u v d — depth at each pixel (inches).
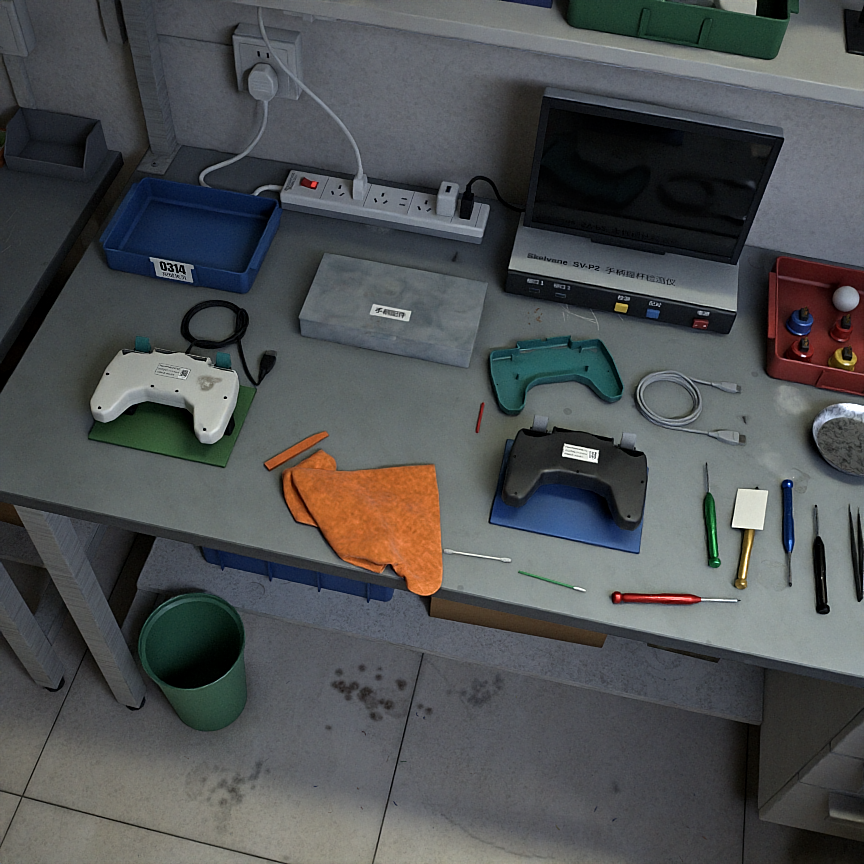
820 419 48.92
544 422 46.06
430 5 40.35
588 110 47.28
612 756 70.64
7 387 48.99
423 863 65.93
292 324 52.10
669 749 71.09
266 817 67.26
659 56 39.01
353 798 68.25
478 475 47.06
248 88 54.97
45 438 47.31
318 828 66.98
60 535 52.28
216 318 52.14
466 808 68.15
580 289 52.25
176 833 66.39
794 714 59.12
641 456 45.29
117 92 58.88
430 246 55.88
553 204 52.17
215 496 45.82
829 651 42.48
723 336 52.82
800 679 59.37
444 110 55.09
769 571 44.66
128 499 45.53
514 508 45.85
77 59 57.60
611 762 70.39
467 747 70.63
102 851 65.49
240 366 50.33
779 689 63.10
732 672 67.18
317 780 68.86
